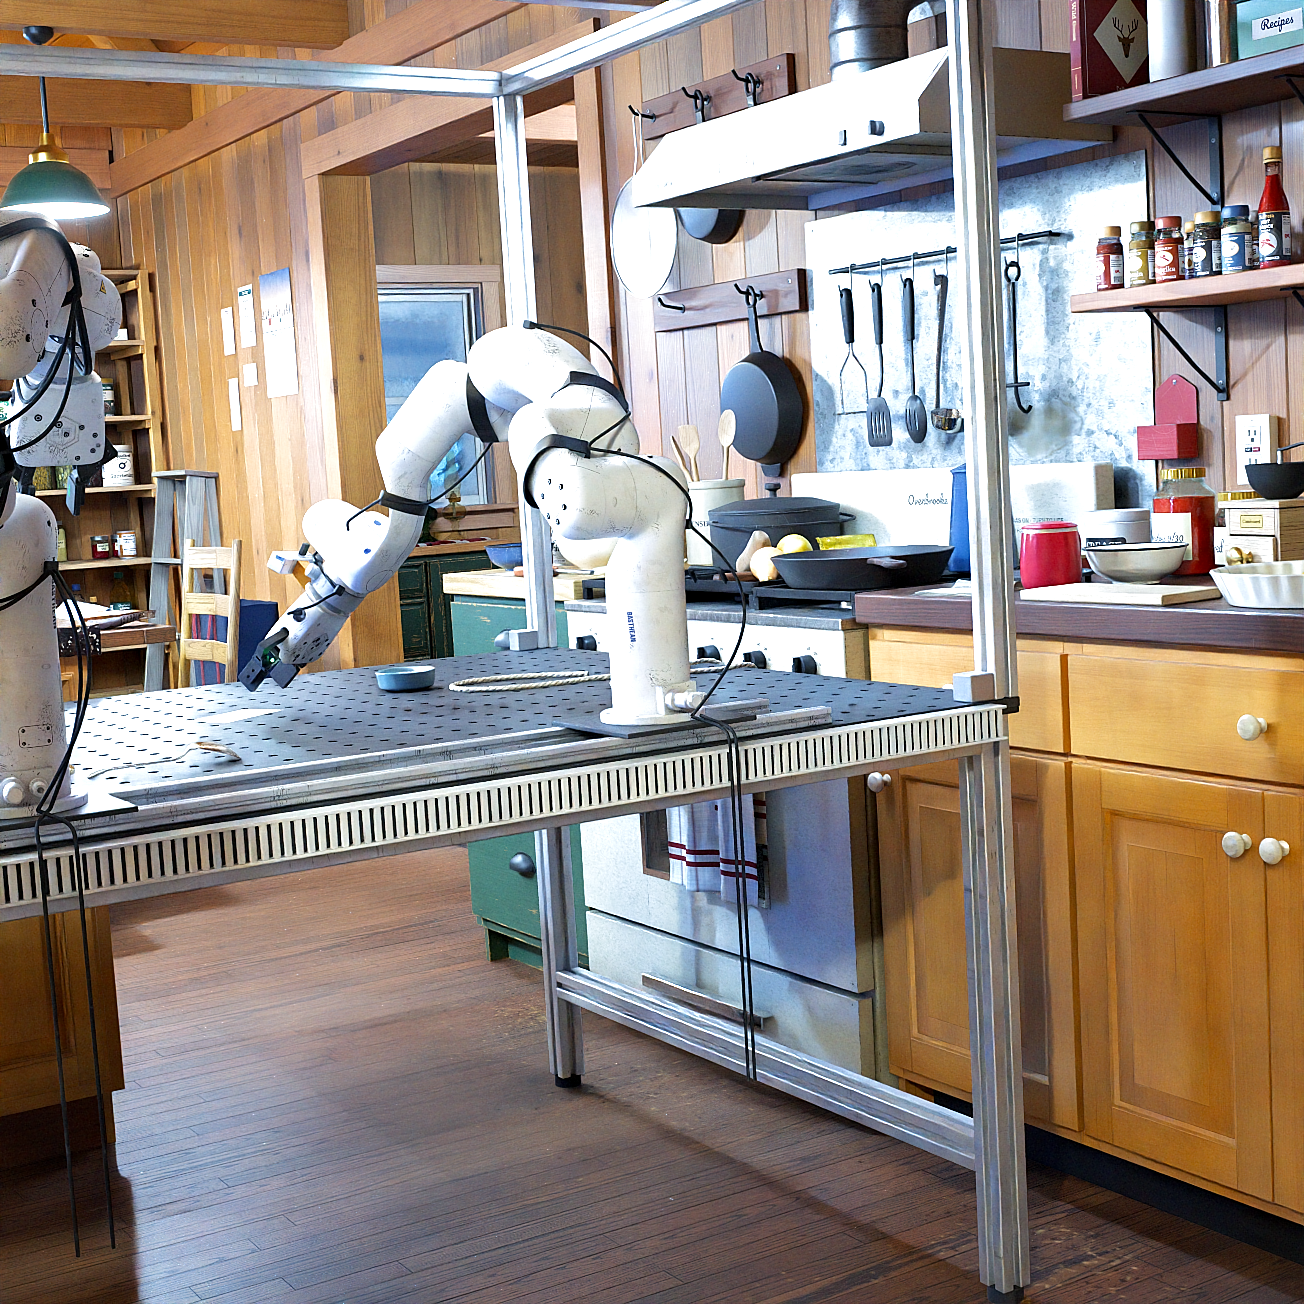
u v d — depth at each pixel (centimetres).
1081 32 319.9
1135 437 348.5
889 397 405.0
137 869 189.7
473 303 914.9
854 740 235.5
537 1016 409.4
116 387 821.4
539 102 531.4
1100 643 276.3
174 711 291.8
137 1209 313.2
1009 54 331.9
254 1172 327.0
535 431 228.2
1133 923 274.1
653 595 227.8
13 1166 336.5
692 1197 304.8
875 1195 301.3
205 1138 345.3
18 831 187.3
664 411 478.8
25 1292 283.2
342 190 640.6
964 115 244.8
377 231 880.8
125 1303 277.4
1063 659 281.1
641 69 471.6
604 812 222.0
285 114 650.9
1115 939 278.3
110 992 336.6
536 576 354.0
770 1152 322.4
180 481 776.3
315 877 563.8
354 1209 308.1
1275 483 285.7
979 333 246.7
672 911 372.6
